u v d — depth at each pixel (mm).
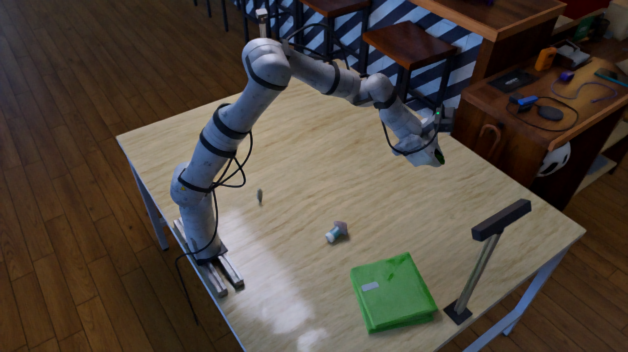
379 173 1700
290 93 2082
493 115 1869
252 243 1453
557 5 2058
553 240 1478
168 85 3509
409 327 1250
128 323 2063
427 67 2754
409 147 1149
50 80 3531
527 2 2076
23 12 4409
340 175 1689
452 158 1767
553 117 1792
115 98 3365
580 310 2142
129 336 2018
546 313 2128
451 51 2432
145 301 2145
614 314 2129
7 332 2024
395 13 2790
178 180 1121
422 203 1591
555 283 2249
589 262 2344
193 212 1229
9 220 2496
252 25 4272
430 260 1414
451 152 1794
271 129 1885
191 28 4210
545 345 2014
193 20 4332
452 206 1582
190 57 3820
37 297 2153
